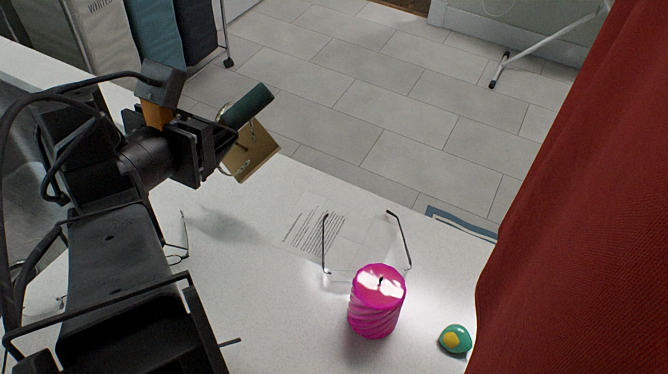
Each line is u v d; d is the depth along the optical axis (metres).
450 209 2.012
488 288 0.423
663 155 0.135
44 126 0.393
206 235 0.762
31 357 0.201
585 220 0.192
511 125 2.408
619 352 0.135
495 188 2.109
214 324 0.663
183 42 2.235
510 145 2.306
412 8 3.161
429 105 2.477
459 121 2.405
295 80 2.553
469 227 1.947
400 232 0.790
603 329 0.145
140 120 0.520
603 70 0.270
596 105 0.269
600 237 0.163
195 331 0.227
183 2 2.098
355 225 0.793
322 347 0.651
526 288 0.263
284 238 0.767
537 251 0.304
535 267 0.265
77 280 0.287
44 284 0.688
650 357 0.122
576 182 0.272
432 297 0.712
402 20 3.047
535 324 0.208
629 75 0.237
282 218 0.794
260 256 0.742
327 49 2.772
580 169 0.272
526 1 2.691
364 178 2.102
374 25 2.985
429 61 2.752
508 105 2.518
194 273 0.715
